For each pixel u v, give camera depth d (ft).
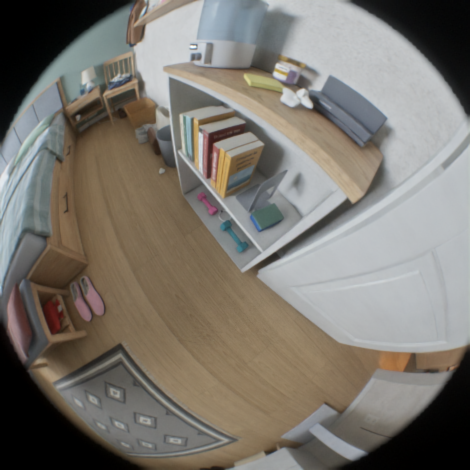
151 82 2.913
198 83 0.757
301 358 2.464
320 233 1.955
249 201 1.885
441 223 0.317
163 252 2.788
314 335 2.694
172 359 2.086
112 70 2.341
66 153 2.389
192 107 1.526
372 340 1.591
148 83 3.092
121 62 2.287
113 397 1.218
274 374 2.268
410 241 0.537
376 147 0.815
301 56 0.707
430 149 0.408
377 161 0.691
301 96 0.612
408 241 0.549
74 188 2.746
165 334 2.250
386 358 2.553
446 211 0.268
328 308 1.860
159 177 3.352
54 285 1.545
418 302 0.629
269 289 2.917
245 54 0.748
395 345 1.129
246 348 2.423
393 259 0.695
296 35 0.525
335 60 0.549
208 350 2.295
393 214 0.561
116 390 1.364
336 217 1.609
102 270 2.358
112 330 1.986
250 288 2.862
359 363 2.482
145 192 3.148
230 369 2.209
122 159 3.361
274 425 1.638
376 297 1.028
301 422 1.673
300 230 0.978
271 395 2.048
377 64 0.315
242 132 1.543
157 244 2.815
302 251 1.536
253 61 1.036
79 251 2.119
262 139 1.712
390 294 0.871
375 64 0.329
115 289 2.310
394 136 0.643
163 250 2.801
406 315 0.794
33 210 0.871
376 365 2.452
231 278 2.867
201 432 1.334
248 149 1.315
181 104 1.389
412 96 0.280
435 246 0.390
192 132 1.522
